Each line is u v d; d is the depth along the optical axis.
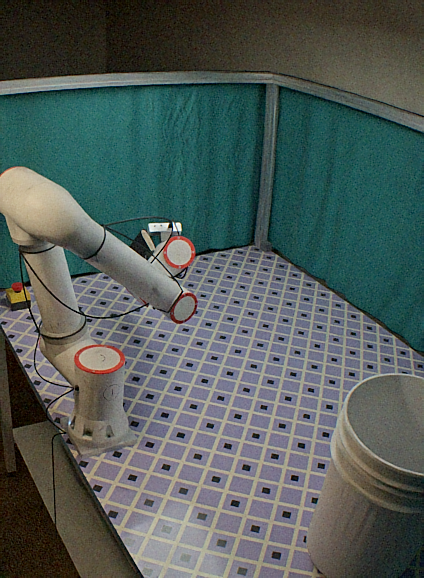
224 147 2.245
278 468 1.319
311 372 1.654
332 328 1.863
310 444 1.382
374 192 1.797
